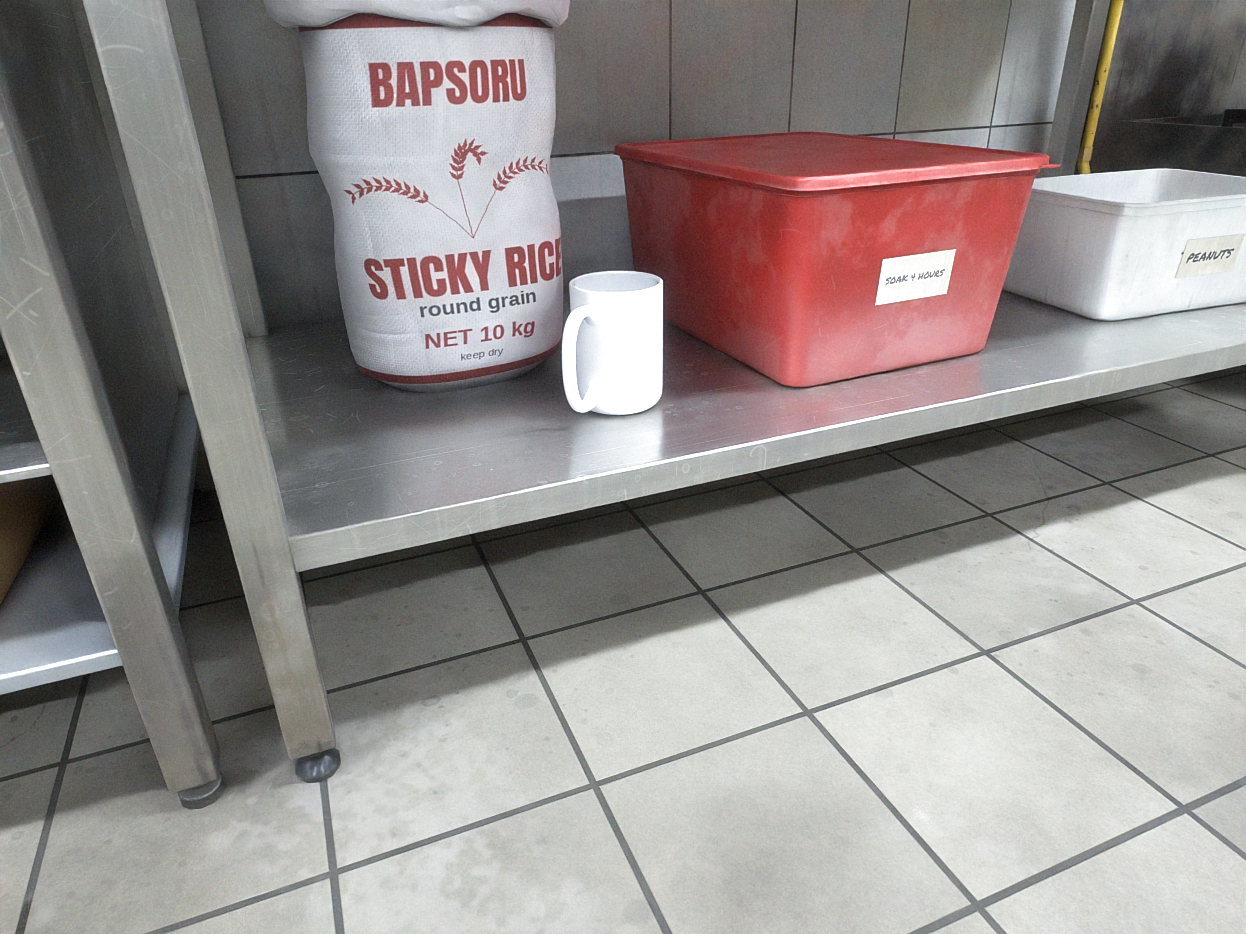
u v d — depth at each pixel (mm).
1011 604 853
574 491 655
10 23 593
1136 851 588
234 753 694
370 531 602
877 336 818
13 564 647
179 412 962
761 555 949
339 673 782
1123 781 644
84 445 506
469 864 592
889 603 860
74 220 664
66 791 661
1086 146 1456
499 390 832
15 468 507
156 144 450
